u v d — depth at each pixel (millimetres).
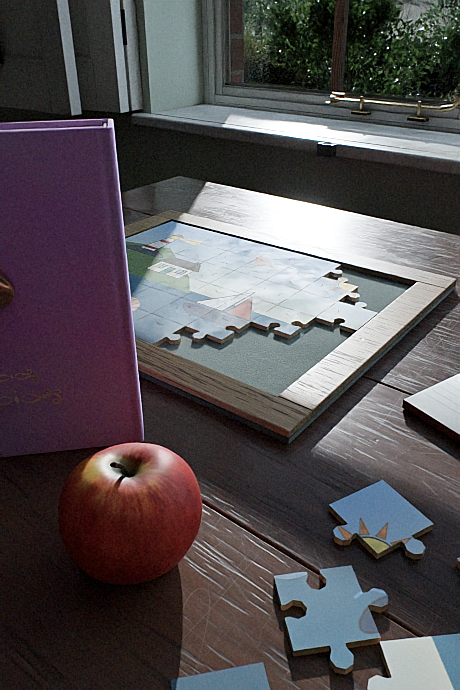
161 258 648
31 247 318
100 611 284
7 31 1196
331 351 481
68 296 335
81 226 317
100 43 1146
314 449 384
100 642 270
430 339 506
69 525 273
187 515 281
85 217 315
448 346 496
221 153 1150
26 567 306
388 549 310
